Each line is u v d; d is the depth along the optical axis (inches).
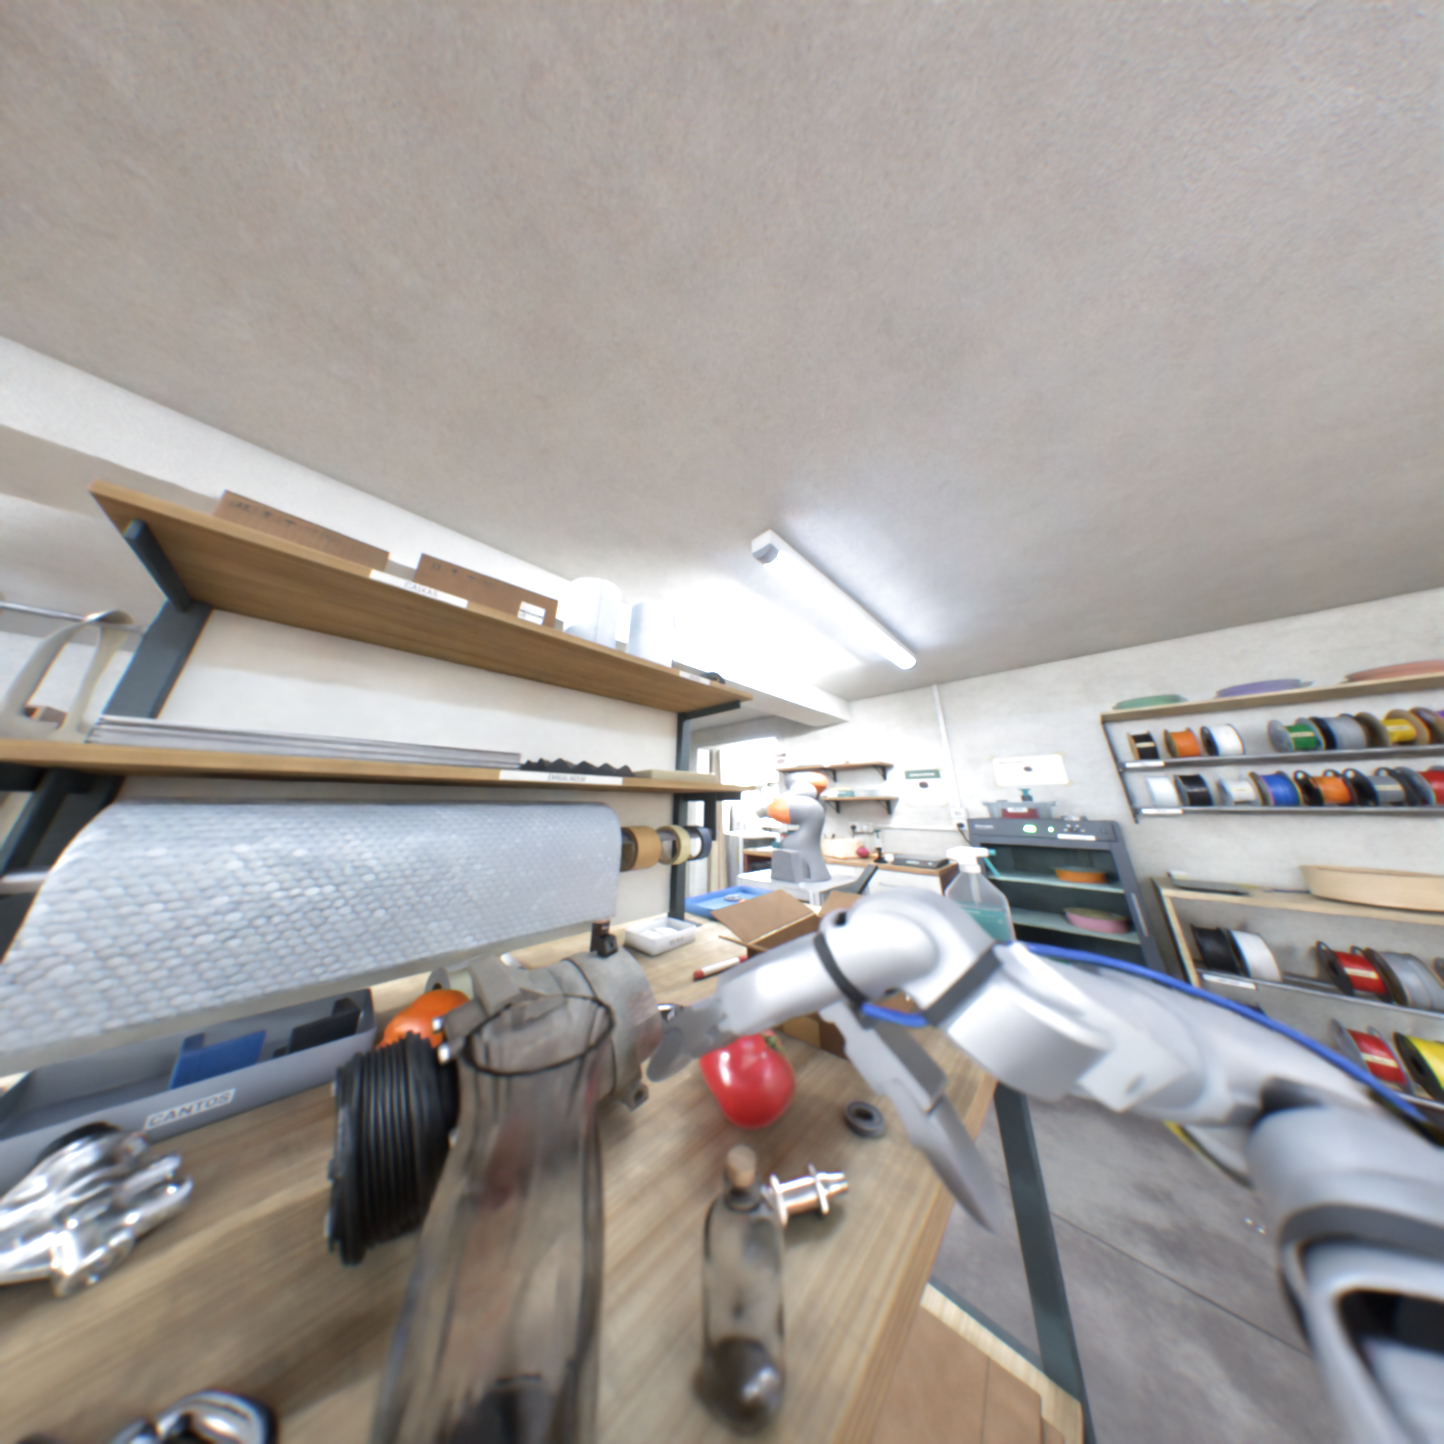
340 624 20.18
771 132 17.87
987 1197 5.92
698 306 24.12
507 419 31.23
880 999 7.23
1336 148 18.26
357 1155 8.22
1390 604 56.89
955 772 91.07
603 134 17.94
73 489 30.35
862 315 24.54
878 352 26.54
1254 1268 30.68
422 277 22.83
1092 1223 33.96
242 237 21.24
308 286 23.24
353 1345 7.23
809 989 7.73
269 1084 13.10
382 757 15.51
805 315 24.55
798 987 7.80
